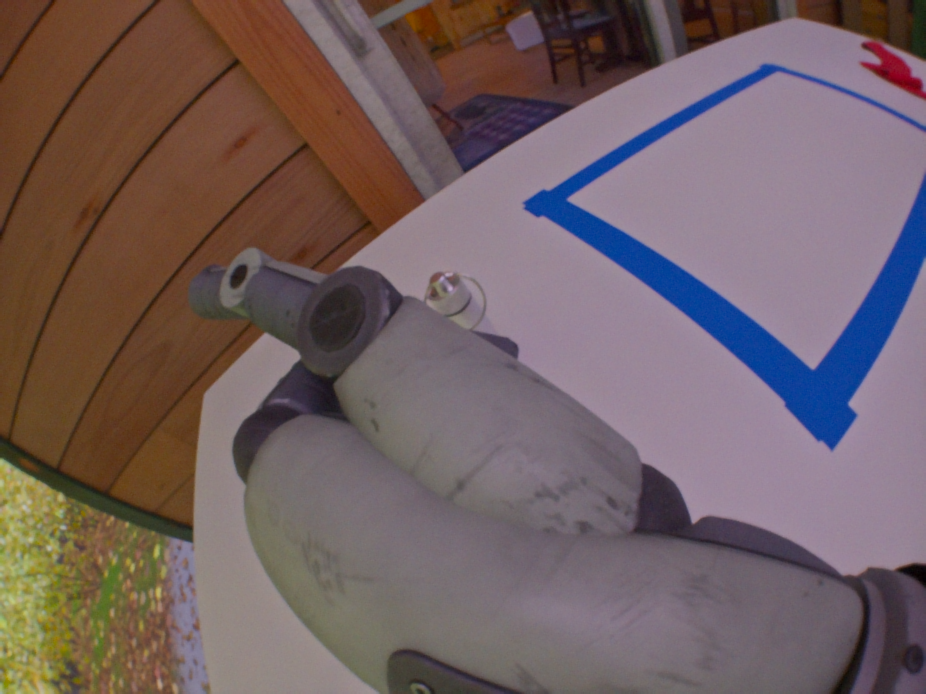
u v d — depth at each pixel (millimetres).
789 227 195
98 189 349
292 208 544
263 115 426
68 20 141
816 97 240
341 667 174
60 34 147
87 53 204
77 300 423
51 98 206
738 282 199
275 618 214
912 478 83
